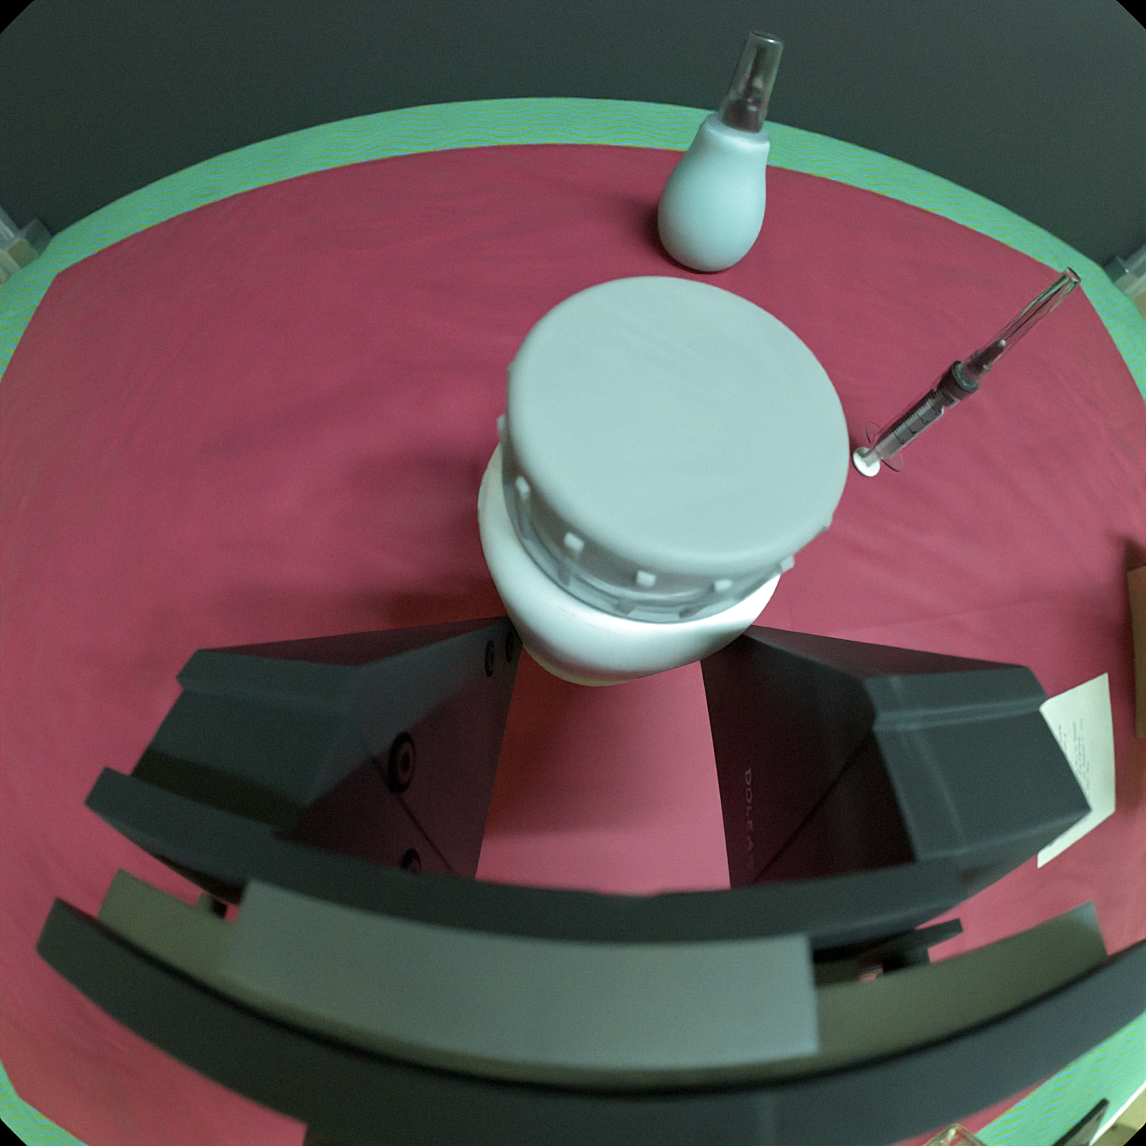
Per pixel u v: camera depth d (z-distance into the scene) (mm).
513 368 56
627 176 258
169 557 176
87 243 242
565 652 85
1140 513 226
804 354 59
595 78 277
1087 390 254
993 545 202
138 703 158
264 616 172
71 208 236
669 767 168
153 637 166
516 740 167
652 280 61
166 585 172
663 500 51
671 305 59
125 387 198
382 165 255
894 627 187
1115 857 156
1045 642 190
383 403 200
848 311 236
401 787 55
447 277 222
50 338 210
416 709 62
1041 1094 105
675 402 55
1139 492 232
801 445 55
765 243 247
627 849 159
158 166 250
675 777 167
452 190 246
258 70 206
